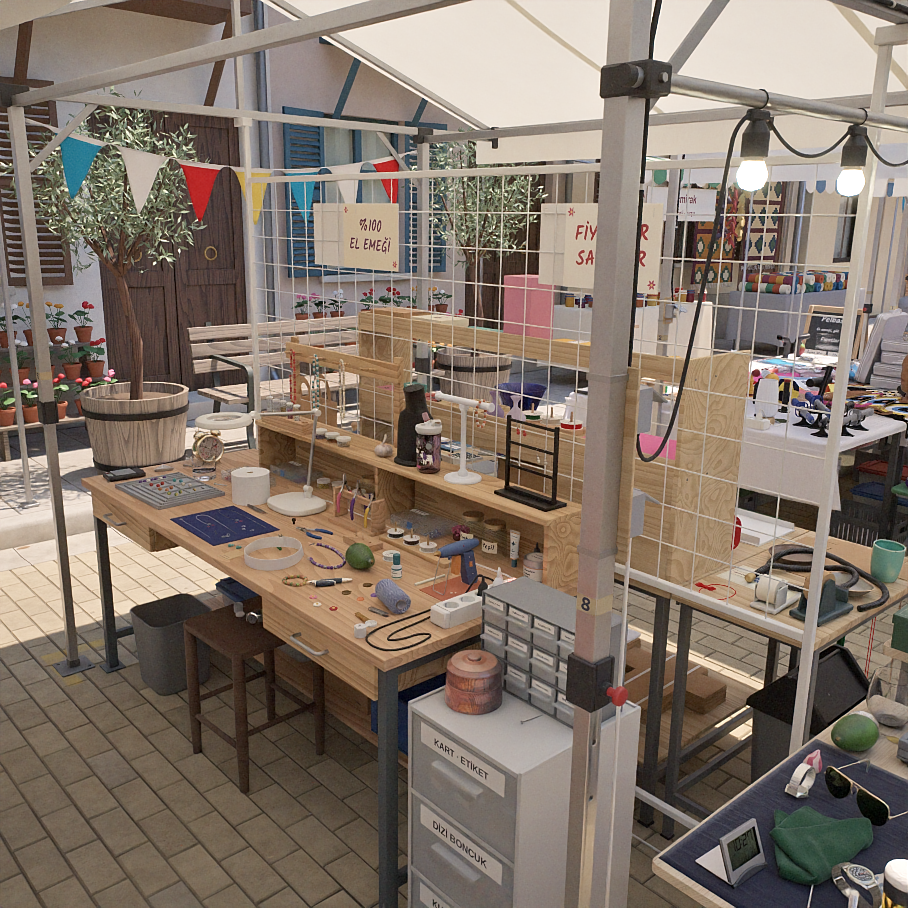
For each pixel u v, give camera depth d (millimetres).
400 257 8469
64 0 1156
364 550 2416
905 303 7418
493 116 4129
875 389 5195
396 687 2016
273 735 2990
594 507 1301
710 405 2302
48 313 6403
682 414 2230
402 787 2729
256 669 3423
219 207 7226
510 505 2365
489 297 9426
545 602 1978
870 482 5270
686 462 2280
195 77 6770
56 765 2816
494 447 2763
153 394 5603
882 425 4291
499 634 2015
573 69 3366
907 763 1694
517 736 1858
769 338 10425
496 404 2618
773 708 2528
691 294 9140
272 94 7211
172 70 2095
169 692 3222
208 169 3398
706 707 2830
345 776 2778
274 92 7219
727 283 12185
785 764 1682
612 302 1218
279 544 2568
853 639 3751
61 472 5537
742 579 2416
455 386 7045
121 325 6887
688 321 9019
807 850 1420
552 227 2363
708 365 2258
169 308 7094
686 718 2807
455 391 7061
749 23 2713
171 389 5638
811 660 2001
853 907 1289
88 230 5002
